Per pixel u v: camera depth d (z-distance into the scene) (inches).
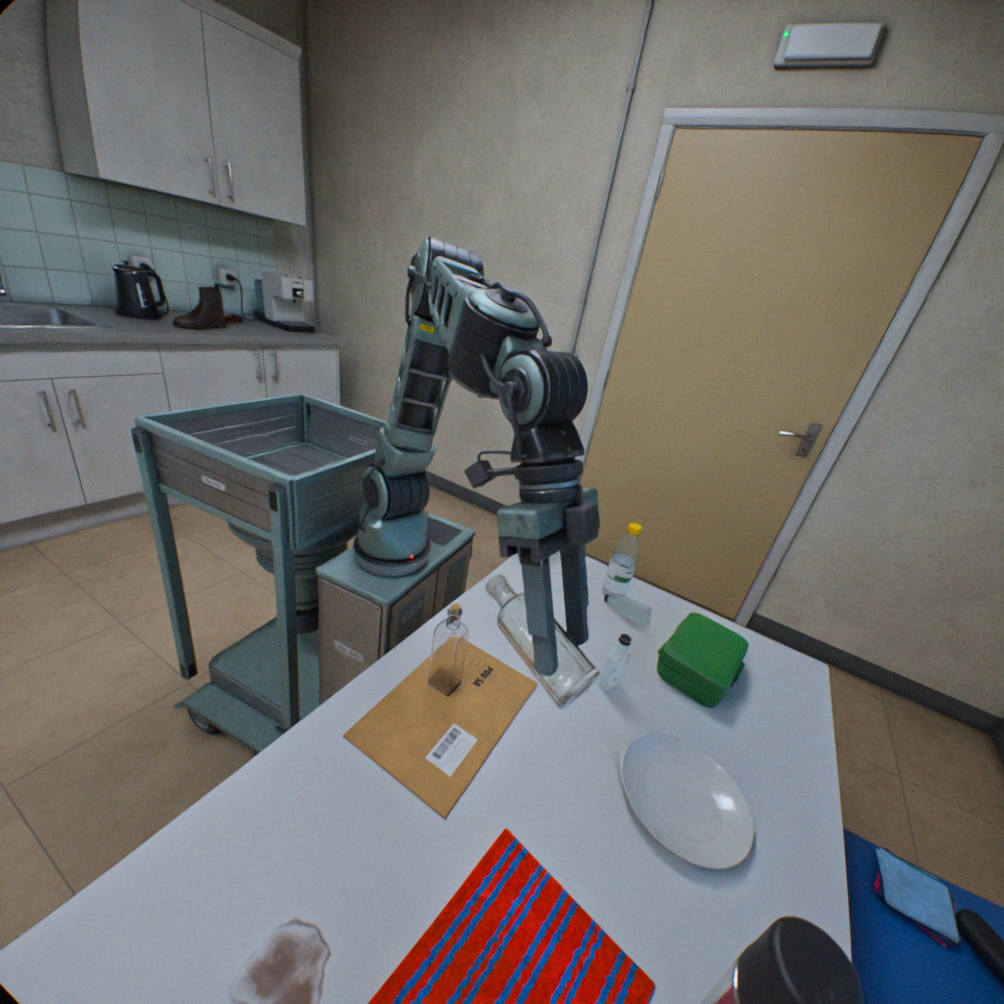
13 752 52.21
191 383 92.50
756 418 83.99
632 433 96.31
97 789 50.41
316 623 55.39
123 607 73.10
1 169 77.88
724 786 30.17
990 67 59.27
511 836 25.57
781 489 85.39
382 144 107.14
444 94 96.41
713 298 82.02
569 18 81.46
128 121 79.88
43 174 82.38
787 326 77.91
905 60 63.18
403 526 40.36
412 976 20.19
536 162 90.79
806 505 83.63
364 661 42.00
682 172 79.30
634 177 82.99
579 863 25.18
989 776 72.89
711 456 89.72
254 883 22.20
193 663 53.39
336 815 25.21
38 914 40.63
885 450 76.27
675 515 96.87
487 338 17.27
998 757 76.72
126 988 18.44
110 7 72.77
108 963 18.99
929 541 77.03
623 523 103.62
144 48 78.23
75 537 85.99
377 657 41.00
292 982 19.52
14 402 73.04
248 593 80.01
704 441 89.55
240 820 24.36
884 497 78.18
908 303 69.62
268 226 115.98
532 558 16.07
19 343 71.22
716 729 34.77
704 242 80.42
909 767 71.79
